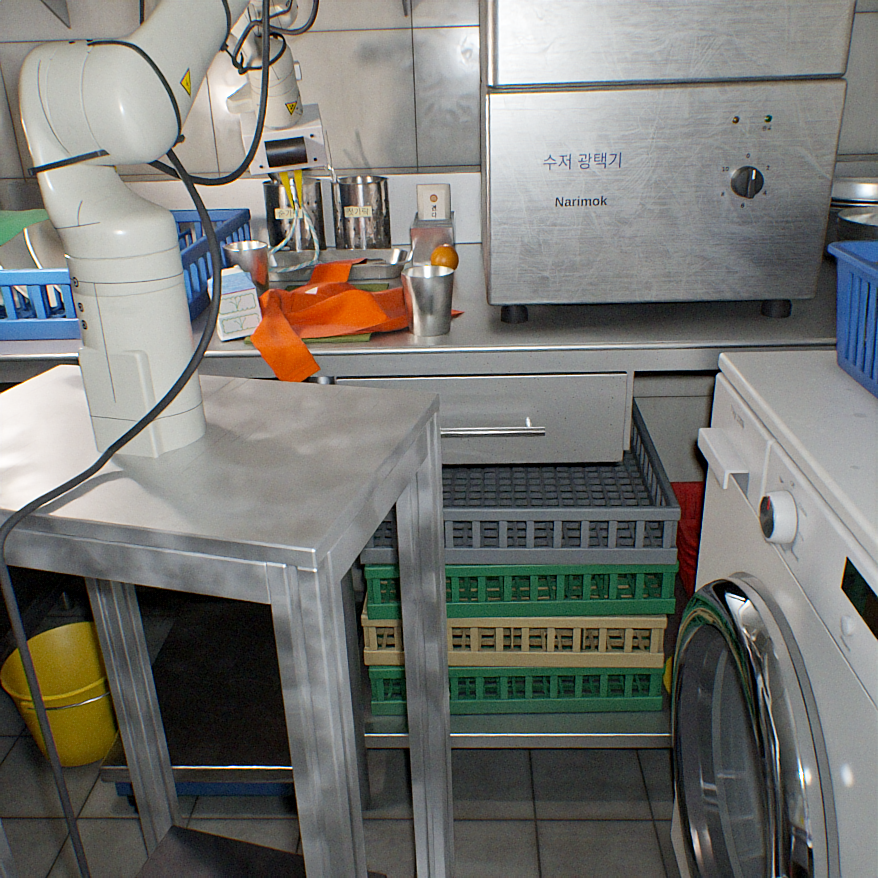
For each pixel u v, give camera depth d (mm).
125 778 1478
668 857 1402
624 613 1403
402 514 899
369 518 710
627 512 1319
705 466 1967
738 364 1038
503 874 1382
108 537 650
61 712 1545
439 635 960
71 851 1449
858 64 1621
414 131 1695
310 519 640
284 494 679
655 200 1130
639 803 1504
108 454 731
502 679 1462
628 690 1468
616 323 1210
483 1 1083
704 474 1976
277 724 1555
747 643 863
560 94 1082
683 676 1132
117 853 1442
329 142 1709
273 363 1147
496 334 1180
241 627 1825
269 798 1540
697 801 1116
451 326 1221
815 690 794
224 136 1710
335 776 685
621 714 1480
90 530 652
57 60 642
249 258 1352
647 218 1139
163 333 727
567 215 1141
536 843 1435
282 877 1098
